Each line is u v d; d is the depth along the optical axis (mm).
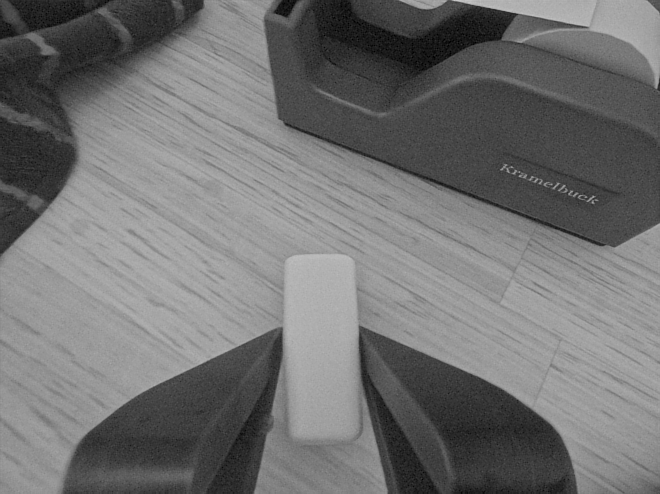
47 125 175
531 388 159
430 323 167
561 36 128
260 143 192
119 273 170
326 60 167
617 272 176
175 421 75
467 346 164
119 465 66
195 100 199
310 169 188
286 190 185
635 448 154
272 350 124
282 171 188
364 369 128
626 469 151
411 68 189
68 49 172
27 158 172
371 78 186
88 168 186
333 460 149
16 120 165
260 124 196
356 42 190
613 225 161
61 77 201
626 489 149
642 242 181
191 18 216
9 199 175
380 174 189
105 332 162
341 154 191
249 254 174
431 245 178
